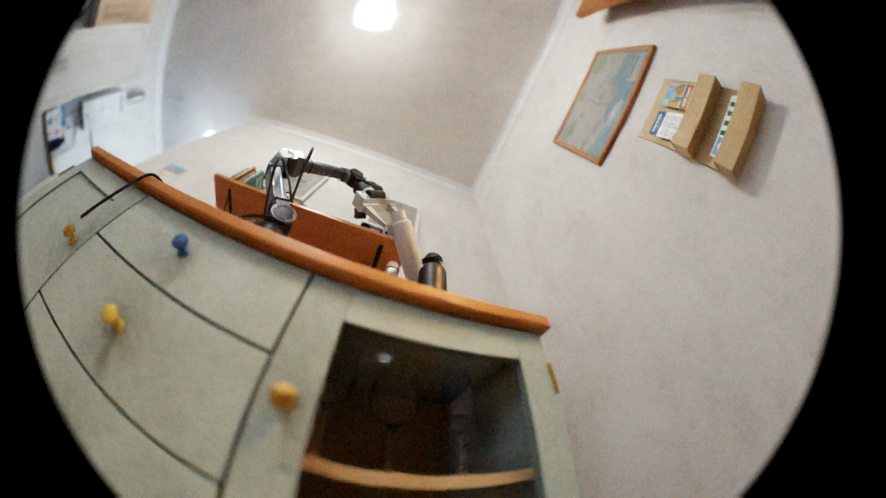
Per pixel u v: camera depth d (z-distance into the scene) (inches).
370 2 51.57
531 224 47.18
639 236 21.96
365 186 32.46
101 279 4.71
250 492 3.38
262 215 17.53
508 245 53.67
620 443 12.89
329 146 77.44
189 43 50.08
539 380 12.56
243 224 12.76
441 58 64.57
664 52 18.32
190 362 5.98
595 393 19.42
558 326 30.30
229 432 4.86
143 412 2.94
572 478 6.87
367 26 58.45
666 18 16.07
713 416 6.01
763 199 7.02
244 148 54.53
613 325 21.58
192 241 10.48
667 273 16.96
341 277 13.79
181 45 49.31
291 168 26.47
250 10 49.22
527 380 12.35
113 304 4.24
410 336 12.54
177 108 65.37
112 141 40.29
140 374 3.92
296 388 7.81
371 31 59.47
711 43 9.80
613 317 22.04
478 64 65.09
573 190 37.01
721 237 11.49
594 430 16.64
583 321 26.30
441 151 81.29
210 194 35.25
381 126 76.92
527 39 59.01
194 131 72.78
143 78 43.98
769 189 6.31
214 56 56.62
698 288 12.90
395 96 71.51
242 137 59.54
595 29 35.91
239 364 7.30
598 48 34.86
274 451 5.23
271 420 6.19
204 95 64.88
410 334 12.66
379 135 78.59
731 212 10.62
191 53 53.04
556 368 27.01
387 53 63.74
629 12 24.32
